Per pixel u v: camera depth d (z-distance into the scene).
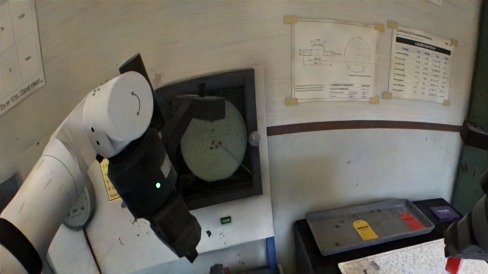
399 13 0.672
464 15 0.723
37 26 0.250
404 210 0.988
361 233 0.854
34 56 0.283
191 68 0.562
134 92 0.204
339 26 0.645
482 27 0.738
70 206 0.186
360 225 0.889
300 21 0.604
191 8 0.479
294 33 0.617
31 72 0.297
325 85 0.727
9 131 0.317
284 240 0.956
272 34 0.600
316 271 0.723
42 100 0.359
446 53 0.787
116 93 0.183
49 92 0.365
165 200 0.324
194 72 0.571
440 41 0.756
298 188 0.875
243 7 0.533
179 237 0.348
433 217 0.974
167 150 0.311
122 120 0.200
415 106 0.867
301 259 0.871
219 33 0.546
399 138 0.914
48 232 0.157
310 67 0.684
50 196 0.151
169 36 0.492
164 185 0.299
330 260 0.759
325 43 0.660
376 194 1.005
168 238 0.336
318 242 0.773
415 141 0.943
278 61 0.646
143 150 0.255
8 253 0.109
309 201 0.915
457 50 0.794
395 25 0.688
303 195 0.895
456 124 0.966
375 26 0.674
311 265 0.745
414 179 1.034
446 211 0.983
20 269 0.124
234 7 0.524
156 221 0.314
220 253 0.880
